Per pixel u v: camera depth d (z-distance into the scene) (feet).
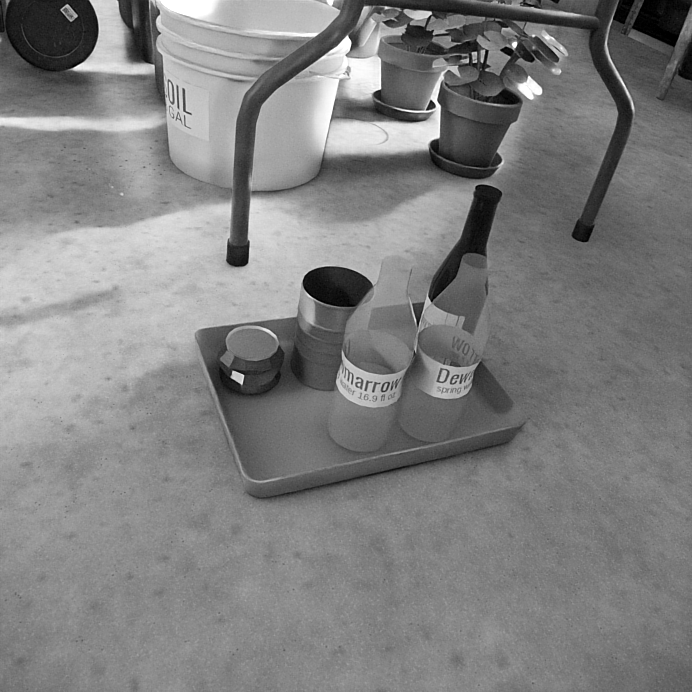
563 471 2.207
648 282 3.363
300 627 1.633
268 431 2.125
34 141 3.513
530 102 5.571
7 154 3.349
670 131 5.668
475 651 1.654
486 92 3.704
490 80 3.752
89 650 1.495
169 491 1.890
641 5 8.986
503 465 2.186
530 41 3.541
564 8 9.926
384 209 3.506
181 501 1.871
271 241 3.065
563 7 9.943
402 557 1.845
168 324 2.477
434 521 1.961
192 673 1.497
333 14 3.498
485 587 1.808
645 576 1.916
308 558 1.794
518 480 2.143
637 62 7.842
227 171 3.339
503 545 1.930
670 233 3.905
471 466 2.160
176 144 3.407
